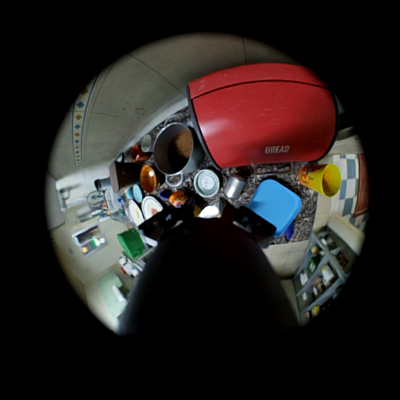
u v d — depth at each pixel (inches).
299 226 10.09
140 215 24.28
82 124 3.40
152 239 2.78
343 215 20.99
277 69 2.10
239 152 7.94
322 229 30.01
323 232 26.56
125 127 9.36
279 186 10.22
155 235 2.99
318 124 3.08
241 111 5.06
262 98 3.97
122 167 14.67
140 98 5.82
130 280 60.35
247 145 7.08
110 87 2.42
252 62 2.99
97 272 51.66
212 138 7.17
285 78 2.26
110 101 3.86
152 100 6.92
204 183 13.85
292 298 26.57
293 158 7.32
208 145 7.78
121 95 4.07
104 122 5.90
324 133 3.23
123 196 26.16
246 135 6.32
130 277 64.34
